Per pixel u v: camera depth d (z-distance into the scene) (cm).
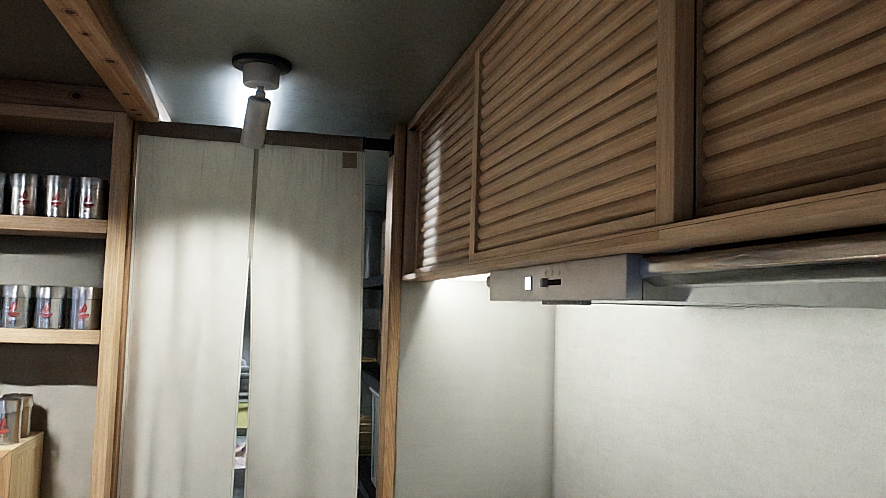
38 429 197.8
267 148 207.4
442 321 213.3
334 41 148.7
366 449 460.5
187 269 199.1
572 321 208.5
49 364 199.4
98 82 182.3
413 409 209.8
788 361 121.8
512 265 122.2
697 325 148.0
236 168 205.2
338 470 206.0
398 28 140.6
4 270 198.5
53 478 197.9
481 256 134.8
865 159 52.4
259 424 203.5
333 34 144.8
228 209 203.8
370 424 463.0
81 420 200.3
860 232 56.7
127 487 193.6
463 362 213.9
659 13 75.5
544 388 218.8
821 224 56.4
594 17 92.8
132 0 131.2
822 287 94.7
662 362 160.3
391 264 210.4
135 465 193.3
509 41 126.4
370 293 413.2
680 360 153.4
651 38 78.3
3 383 196.7
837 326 111.7
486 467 213.4
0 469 172.1
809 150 58.4
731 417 135.9
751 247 68.6
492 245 130.6
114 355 186.5
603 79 90.4
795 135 59.6
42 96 183.3
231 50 155.9
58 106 184.8
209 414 200.5
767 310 127.5
